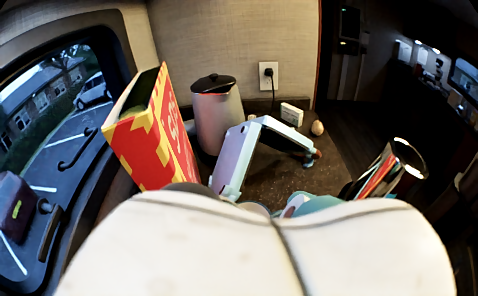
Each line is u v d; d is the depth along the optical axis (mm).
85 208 236
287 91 649
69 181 264
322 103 2532
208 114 416
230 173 332
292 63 565
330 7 1477
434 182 1200
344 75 2090
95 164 311
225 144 420
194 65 577
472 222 176
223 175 361
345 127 2054
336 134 1966
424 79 1327
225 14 443
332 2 1375
